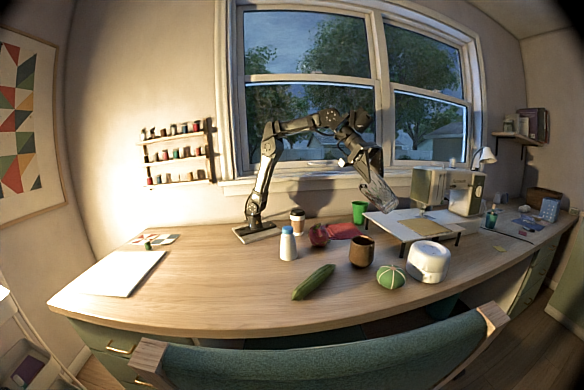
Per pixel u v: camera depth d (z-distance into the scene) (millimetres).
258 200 766
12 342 262
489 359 576
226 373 130
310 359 140
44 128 569
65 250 743
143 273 515
